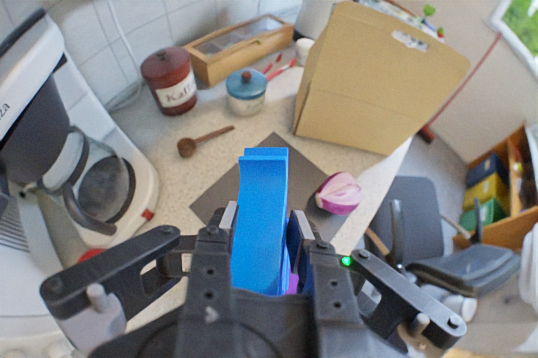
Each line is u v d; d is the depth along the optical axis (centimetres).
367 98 29.5
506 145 114.8
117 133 33.6
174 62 31.6
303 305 5.3
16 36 7.5
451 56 18.8
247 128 41.3
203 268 5.3
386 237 76.1
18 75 5.9
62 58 14.1
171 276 7.4
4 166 7.9
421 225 79.2
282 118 43.3
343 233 34.5
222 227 9.0
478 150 147.3
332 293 5.1
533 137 76.3
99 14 22.8
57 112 13.1
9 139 7.5
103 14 23.5
